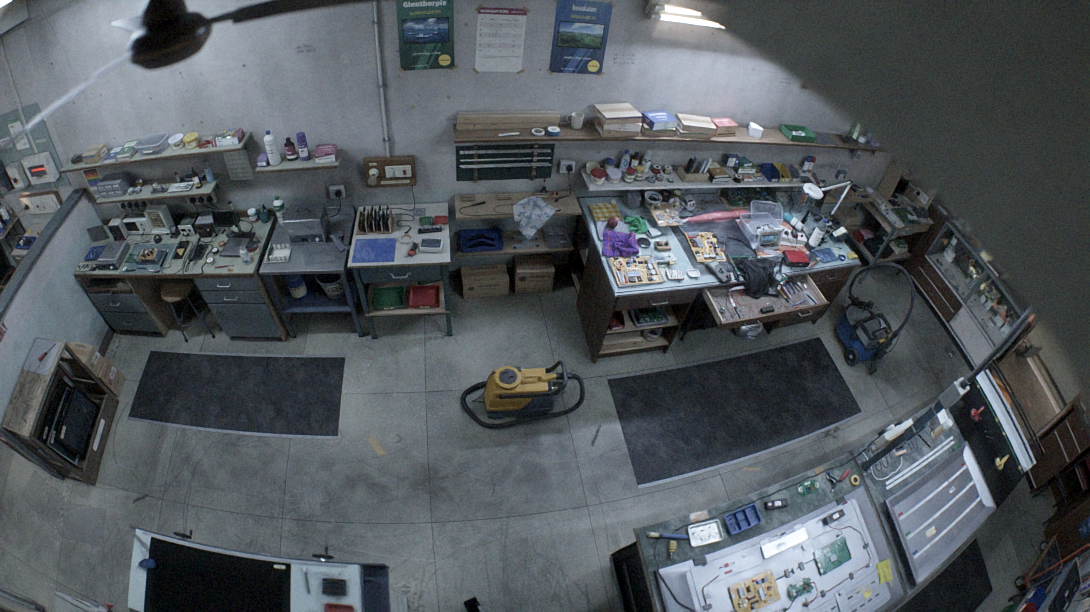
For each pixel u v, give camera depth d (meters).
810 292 2.771
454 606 1.817
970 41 0.173
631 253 2.859
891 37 0.245
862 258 4.147
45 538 1.341
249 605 1.102
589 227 3.092
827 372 3.026
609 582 1.945
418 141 2.886
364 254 2.761
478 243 3.307
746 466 2.476
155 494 1.968
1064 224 0.115
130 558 1.558
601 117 2.745
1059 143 0.116
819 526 1.439
